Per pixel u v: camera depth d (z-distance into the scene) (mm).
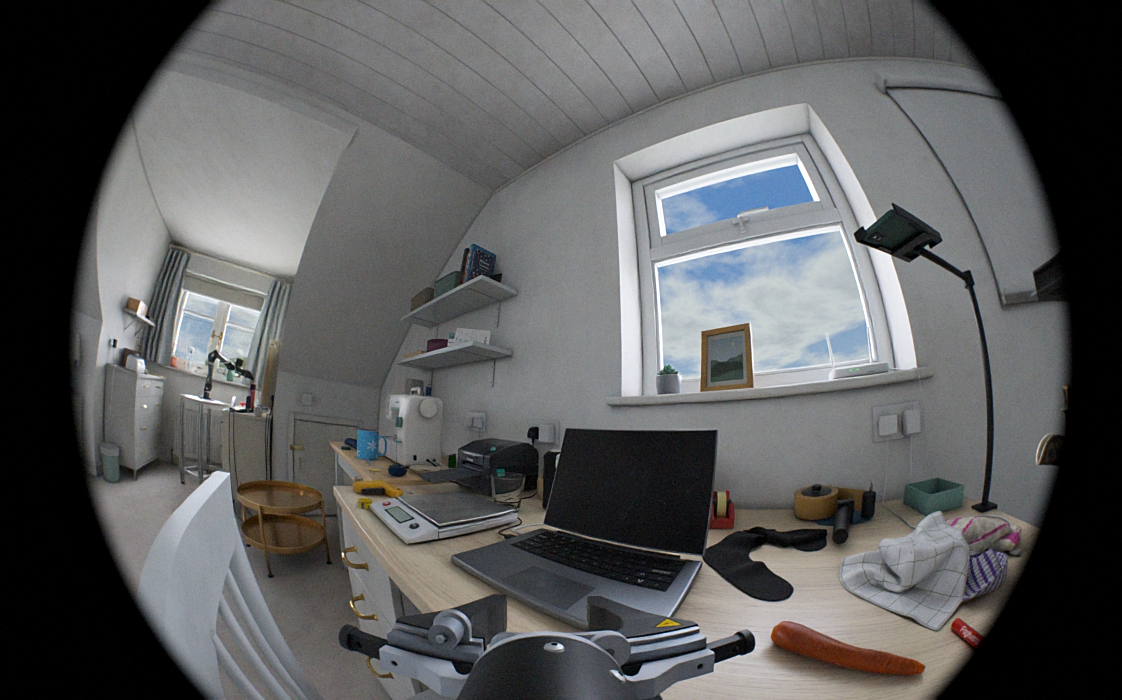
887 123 428
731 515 512
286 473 1511
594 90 1015
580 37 751
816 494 461
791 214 824
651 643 85
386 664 60
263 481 1094
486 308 1481
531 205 1441
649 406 871
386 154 1215
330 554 1179
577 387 1045
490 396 1328
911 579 116
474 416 1367
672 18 615
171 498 602
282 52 424
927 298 398
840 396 545
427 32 647
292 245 1799
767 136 859
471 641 82
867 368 506
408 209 1514
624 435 556
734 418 712
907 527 243
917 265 419
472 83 948
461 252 1805
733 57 721
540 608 265
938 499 226
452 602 262
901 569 138
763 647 155
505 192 1642
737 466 679
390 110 1000
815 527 405
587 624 141
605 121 1190
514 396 1230
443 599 265
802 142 793
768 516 534
